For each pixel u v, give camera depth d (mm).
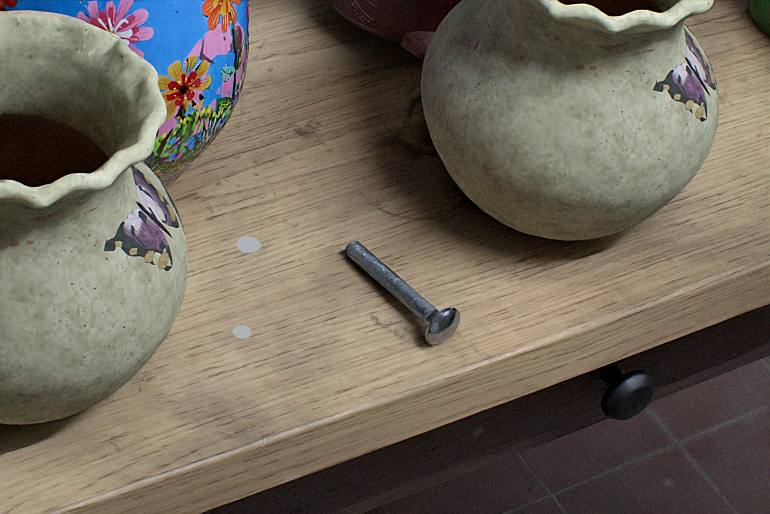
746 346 1340
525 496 2071
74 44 1011
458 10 1171
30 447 1041
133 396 1073
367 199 1201
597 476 2101
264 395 1085
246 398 1082
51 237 965
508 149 1119
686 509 2084
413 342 1126
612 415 1245
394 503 2044
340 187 1205
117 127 994
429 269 1167
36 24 1013
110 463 1040
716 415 2181
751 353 1354
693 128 1136
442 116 1145
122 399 1071
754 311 1316
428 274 1164
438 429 1213
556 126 1111
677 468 2121
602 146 1112
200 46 1086
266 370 1098
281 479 1092
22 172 1096
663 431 2155
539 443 1287
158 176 1132
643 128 1117
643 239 1206
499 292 1161
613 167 1115
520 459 2105
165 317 1013
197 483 1056
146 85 985
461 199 1211
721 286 1196
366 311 1138
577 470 2103
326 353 1112
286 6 1317
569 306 1160
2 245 962
